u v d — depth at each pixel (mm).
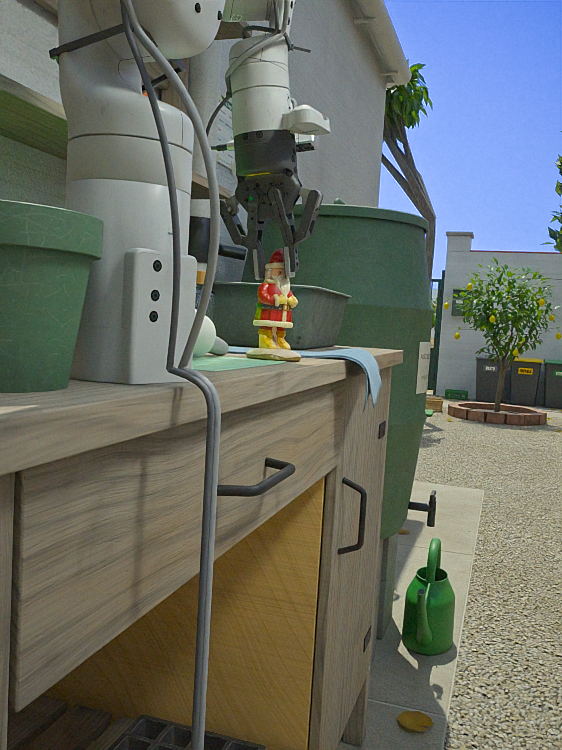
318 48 2780
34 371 411
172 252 506
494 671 1919
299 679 1118
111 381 492
